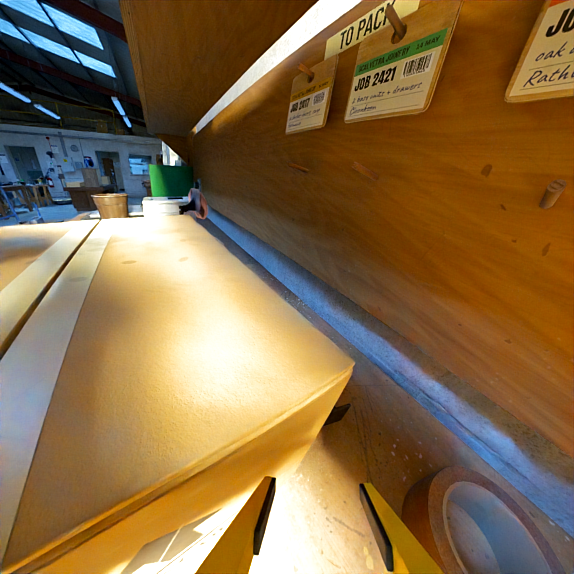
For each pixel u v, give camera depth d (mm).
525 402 145
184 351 75
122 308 90
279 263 589
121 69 4830
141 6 220
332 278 347
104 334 74
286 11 222
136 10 227
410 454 201
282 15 230
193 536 80
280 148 401
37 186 4915
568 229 112
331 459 194
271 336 89
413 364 286
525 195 128
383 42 170
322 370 75
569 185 108
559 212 115
